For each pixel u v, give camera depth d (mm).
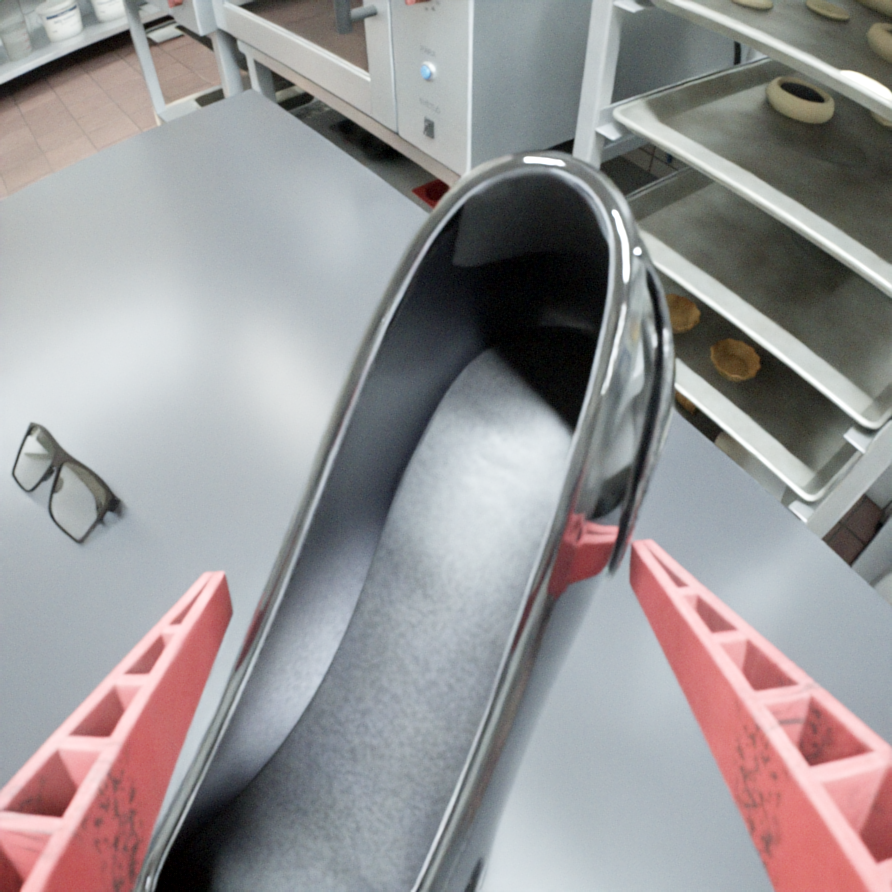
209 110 980
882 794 61
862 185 614
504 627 137
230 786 152
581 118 660
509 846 410
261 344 671
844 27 553
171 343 674
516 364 147
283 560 105
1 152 2446
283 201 818
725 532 545
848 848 51
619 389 85
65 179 882
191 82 2690
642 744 448
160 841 112
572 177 86
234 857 149
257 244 767
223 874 147
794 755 64
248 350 666
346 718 148
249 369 651
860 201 595
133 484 574
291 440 601
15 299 726
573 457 87
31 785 66
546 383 144
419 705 142
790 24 537
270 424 612
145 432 607
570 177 86
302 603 131
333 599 143
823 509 670
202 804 147
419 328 125
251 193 831
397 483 148
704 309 896
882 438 560
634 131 637
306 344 670
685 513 556
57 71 2944
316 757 151
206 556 534
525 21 734
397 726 144
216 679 475
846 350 664
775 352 633
